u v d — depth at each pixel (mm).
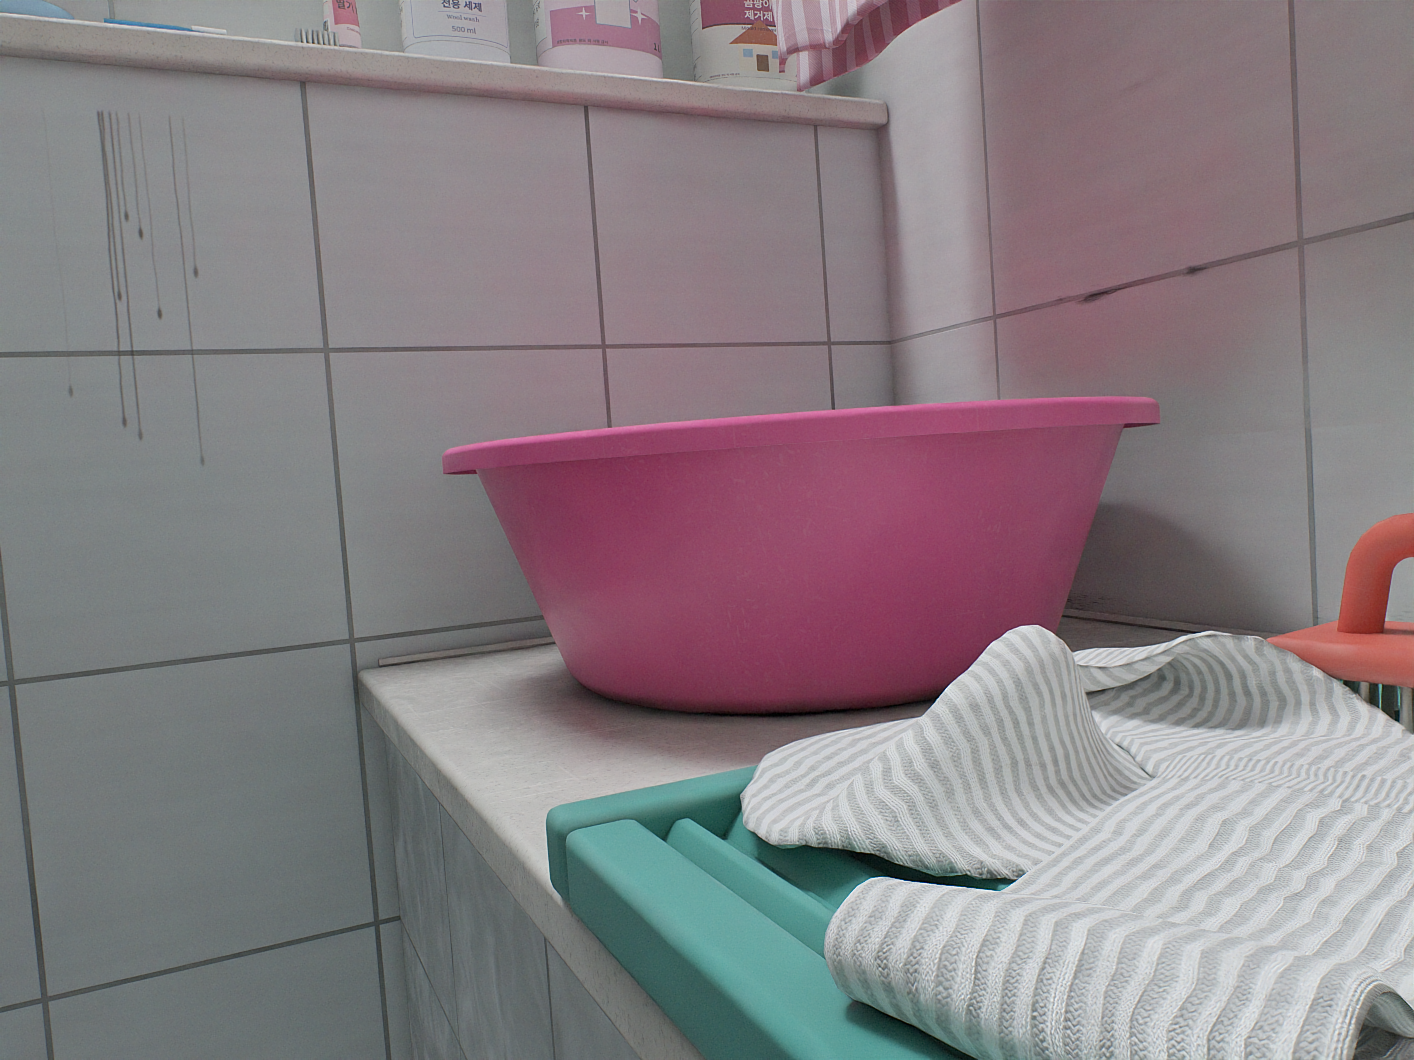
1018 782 273
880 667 497
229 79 706
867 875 259
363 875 752
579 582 525
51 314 666
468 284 775
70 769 675
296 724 731
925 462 462
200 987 709
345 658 744
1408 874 214
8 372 657
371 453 749
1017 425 450
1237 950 151
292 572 728
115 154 679
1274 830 236
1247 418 620
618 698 553
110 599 683
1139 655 359
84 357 674
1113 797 287
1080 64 710
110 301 679
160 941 698
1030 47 750
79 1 764
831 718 504
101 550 680
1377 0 533
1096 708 361
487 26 792
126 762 688
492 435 784
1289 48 577
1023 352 782
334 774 742
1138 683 382
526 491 523
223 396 708
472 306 776
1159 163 660
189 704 703
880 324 925
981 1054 164
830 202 902
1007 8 767
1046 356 762
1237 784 263
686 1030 222
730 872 273
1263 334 606
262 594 720
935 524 475
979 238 815
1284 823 239
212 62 687
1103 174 701
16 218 657
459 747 498
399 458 757
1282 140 585
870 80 924
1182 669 379
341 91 736
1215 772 273
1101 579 732
